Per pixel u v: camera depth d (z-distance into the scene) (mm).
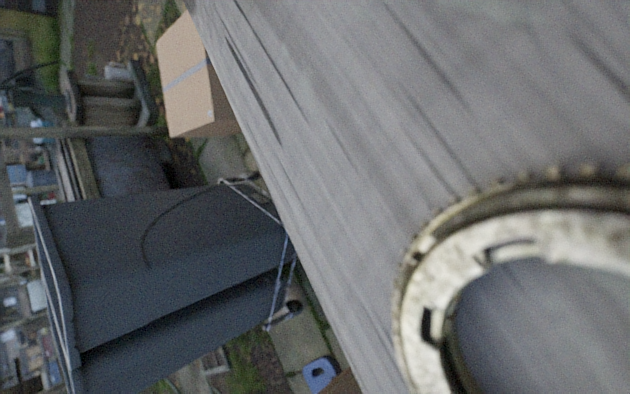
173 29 1372
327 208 153
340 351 1357
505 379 107
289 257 1282
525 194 81
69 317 717
